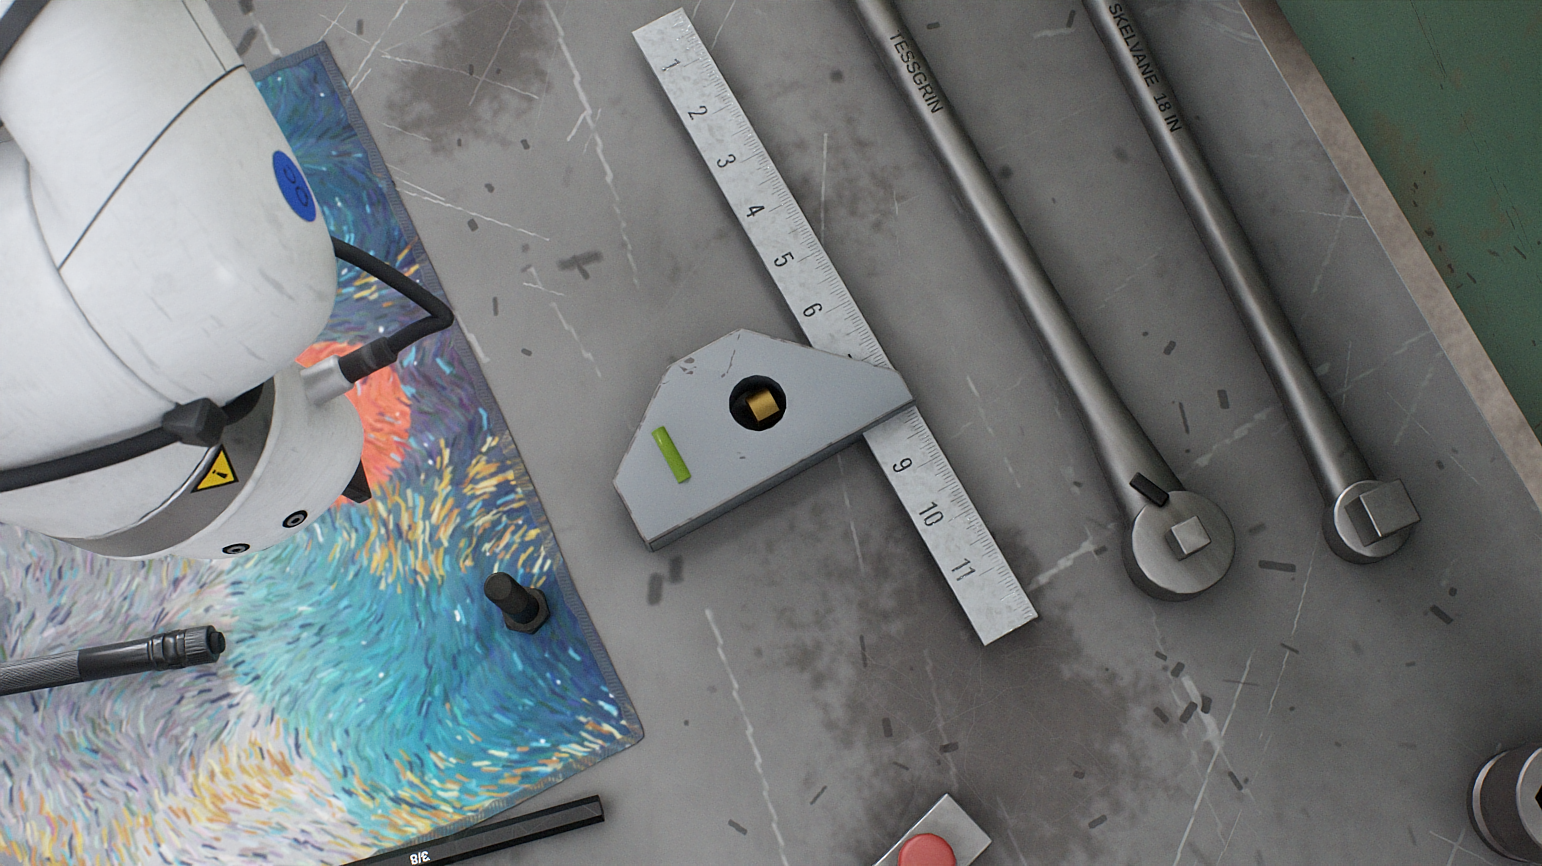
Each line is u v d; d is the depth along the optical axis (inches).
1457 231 28.45
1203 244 30.70
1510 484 29.73
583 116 31.28
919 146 31.13
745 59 31.51
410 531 29.57
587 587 29.39
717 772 28.71
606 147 31.14
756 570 29.45
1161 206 30.86
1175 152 30.39
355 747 28.78
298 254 16.45
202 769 28.71
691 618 29.27
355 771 28.69
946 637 29.19
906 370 30.21
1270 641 29.15
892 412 29.21
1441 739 28.79
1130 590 29.35
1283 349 29.56
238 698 28.96
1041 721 28.87
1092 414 29.24
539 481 29.80
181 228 15.51
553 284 30.58
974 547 29.04
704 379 29.29
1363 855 28.38
